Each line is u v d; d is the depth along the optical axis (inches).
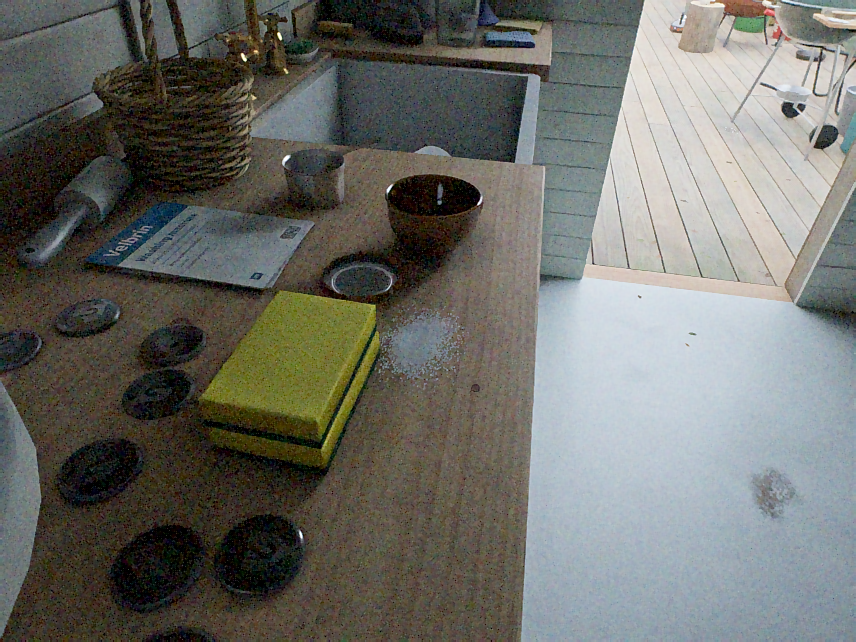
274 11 51.82
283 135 45.06
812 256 84.60
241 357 17.66
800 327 83.52
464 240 26.14
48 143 28.74
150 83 32.93
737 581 52.99
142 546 14.82
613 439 65.87
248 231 27.53
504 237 28.34
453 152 59.11
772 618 50.41
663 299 87.93
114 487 16.21
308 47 53.06
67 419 18.37
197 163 30.03
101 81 29.72
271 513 15.97
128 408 18.55
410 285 24.84
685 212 111.00
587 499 59.45
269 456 17.03
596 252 98.24
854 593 52.40
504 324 22.93
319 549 15.18
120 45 34.03
